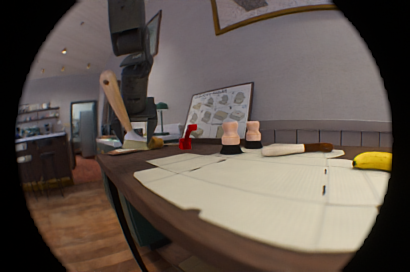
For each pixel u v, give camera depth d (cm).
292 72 57.4
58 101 317.1
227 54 80.6
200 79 97.7
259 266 7.4
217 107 83.6
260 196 18.0
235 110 74.8
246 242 10.3
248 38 69.2
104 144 114.6
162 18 126.0
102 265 65.0
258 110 73.3
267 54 64.2
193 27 96.2
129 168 36.2
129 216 87.4
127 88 27.3
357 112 37.6
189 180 26.3
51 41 132.7
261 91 70.5
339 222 8.3
